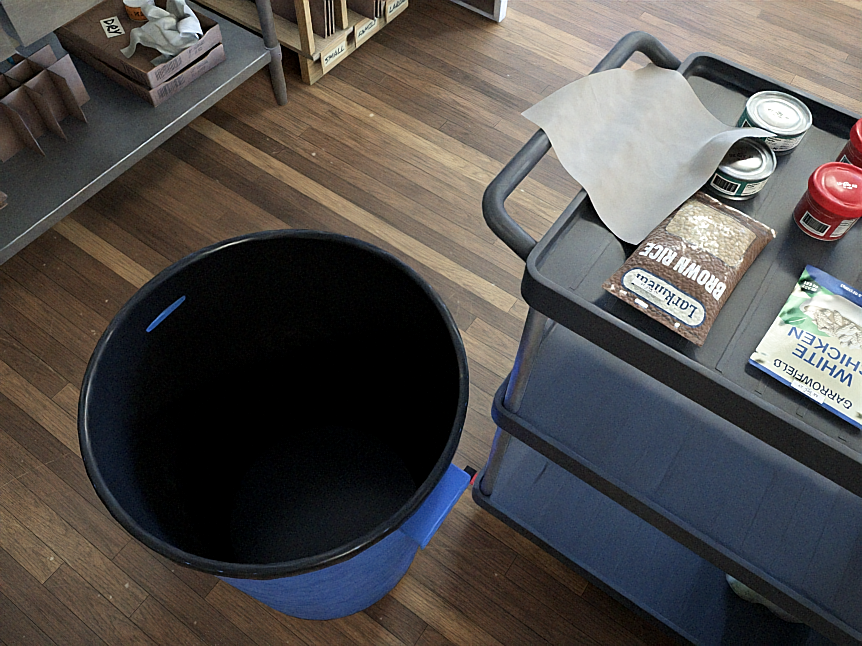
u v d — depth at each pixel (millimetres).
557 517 1418
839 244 840
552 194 2118
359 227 2023
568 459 1042
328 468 1596
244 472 1582
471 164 2173
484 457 1661
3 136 1779
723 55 2504
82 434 930
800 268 818
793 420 688
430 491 910
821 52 2533
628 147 886
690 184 850
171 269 1078
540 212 2078
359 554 908
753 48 2531
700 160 866
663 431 1082
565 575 1523
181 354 1198
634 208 857
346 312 1281
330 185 2106
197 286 1136
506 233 797
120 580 1486
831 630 935
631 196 866
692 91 959
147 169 2115
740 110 961
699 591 1351
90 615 1447
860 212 788
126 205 2037
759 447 1073
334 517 1537
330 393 1540
